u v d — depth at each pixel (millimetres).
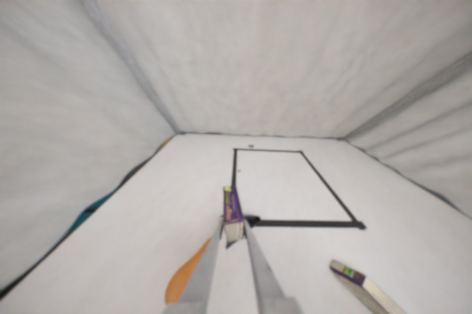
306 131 676
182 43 326
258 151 552
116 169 355
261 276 66
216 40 312
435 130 389
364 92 446
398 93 448
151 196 327
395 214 318
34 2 195
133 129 400
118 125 342
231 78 400
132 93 383
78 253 220
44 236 217
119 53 315
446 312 183
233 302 181
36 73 197
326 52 338
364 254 240
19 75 182
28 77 190
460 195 349
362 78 404
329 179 418
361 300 184
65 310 168
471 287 208
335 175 438
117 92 339
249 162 478
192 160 471
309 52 334
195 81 423
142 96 418
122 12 272
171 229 261
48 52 215
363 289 166
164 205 307
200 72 394
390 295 195
